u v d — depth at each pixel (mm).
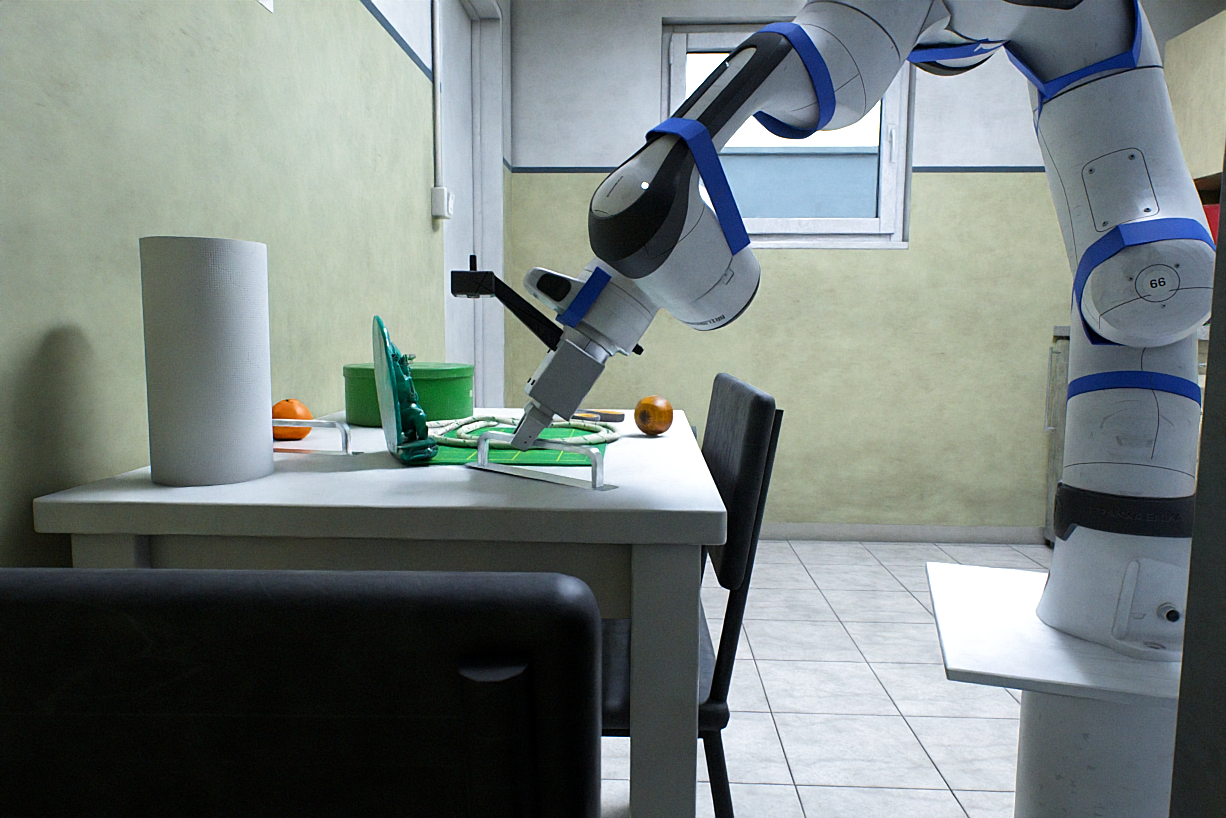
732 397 1057
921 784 1598
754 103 698
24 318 719
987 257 3257
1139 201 714
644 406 1114
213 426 762
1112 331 717
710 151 687
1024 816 841
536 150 3290
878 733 1797
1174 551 748
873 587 2801
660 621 709
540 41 3245
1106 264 699
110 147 832
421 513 688
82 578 240
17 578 240
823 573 2955
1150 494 751
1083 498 783
